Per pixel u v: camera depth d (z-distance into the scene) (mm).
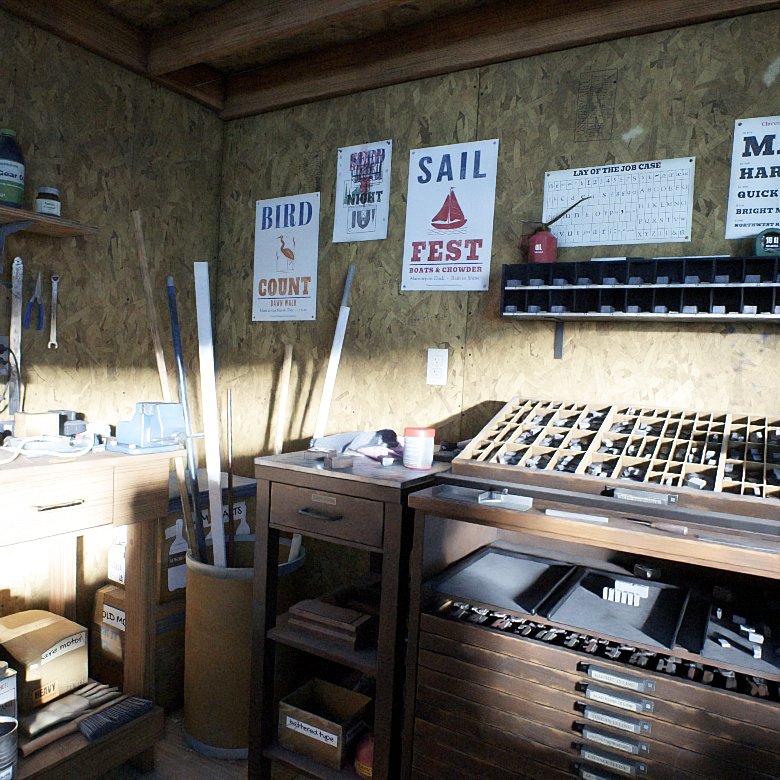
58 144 1866
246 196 2374
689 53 1579
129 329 2132
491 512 1224
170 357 2292
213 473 1660
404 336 2029
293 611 1563
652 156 1632
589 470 1323
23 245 1800
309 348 2229
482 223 1881
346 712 1680
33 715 1530
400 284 2033
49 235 1855
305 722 1554
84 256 1969
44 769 1363
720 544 1027
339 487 1415
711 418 1445
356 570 2141
